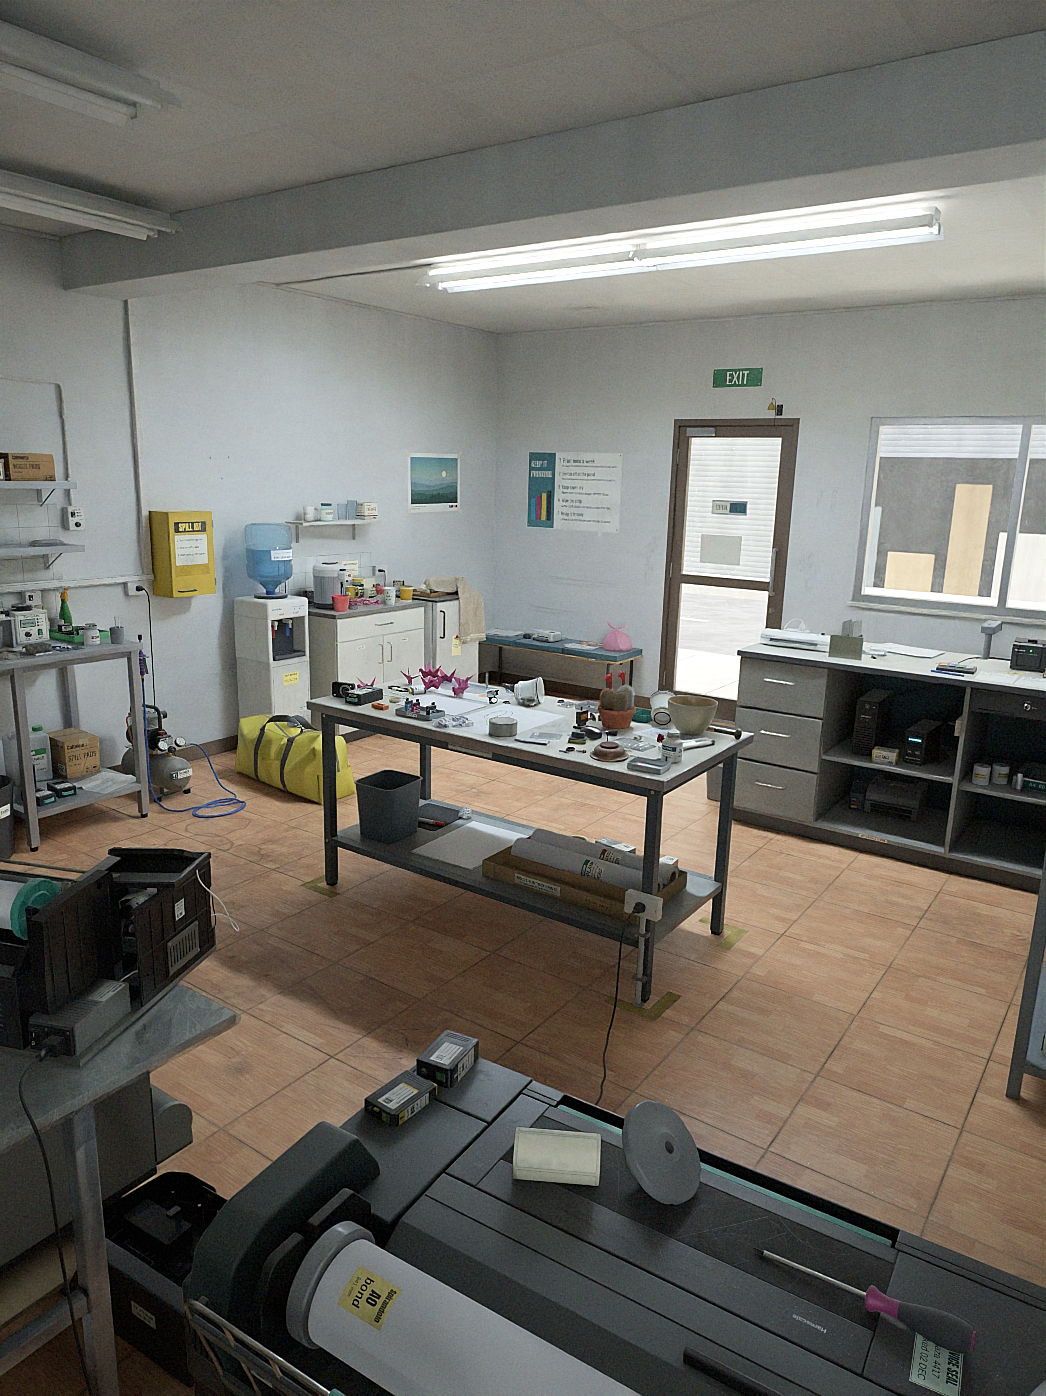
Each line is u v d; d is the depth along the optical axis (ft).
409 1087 4.314
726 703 22.364
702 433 21.369
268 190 12.088
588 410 23.028
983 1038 9.919
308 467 19.739
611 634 22.772
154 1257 6.812
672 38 7.593
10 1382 5.953
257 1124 8.339
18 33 7.332
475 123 9.566
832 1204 3.786
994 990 10.865
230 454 18.124
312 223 11.840
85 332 15.478
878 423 19.381
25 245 14.514
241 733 17.403
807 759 14.878
